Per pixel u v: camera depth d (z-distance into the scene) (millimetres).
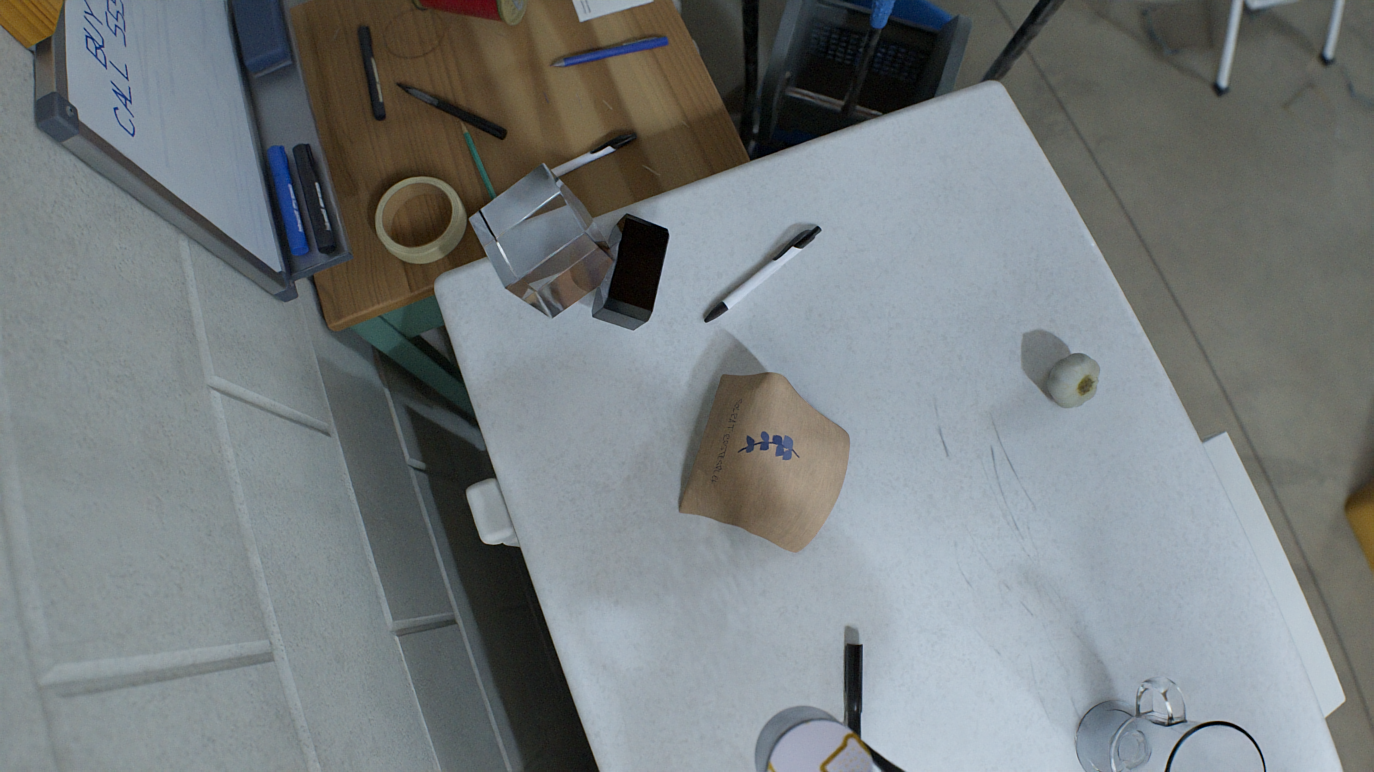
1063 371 622
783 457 587
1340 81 1734
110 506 365
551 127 834
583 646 607
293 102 760
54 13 391
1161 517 628
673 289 680
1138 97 1711
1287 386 1537
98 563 341
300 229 710
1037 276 681
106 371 401
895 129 719
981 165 709
